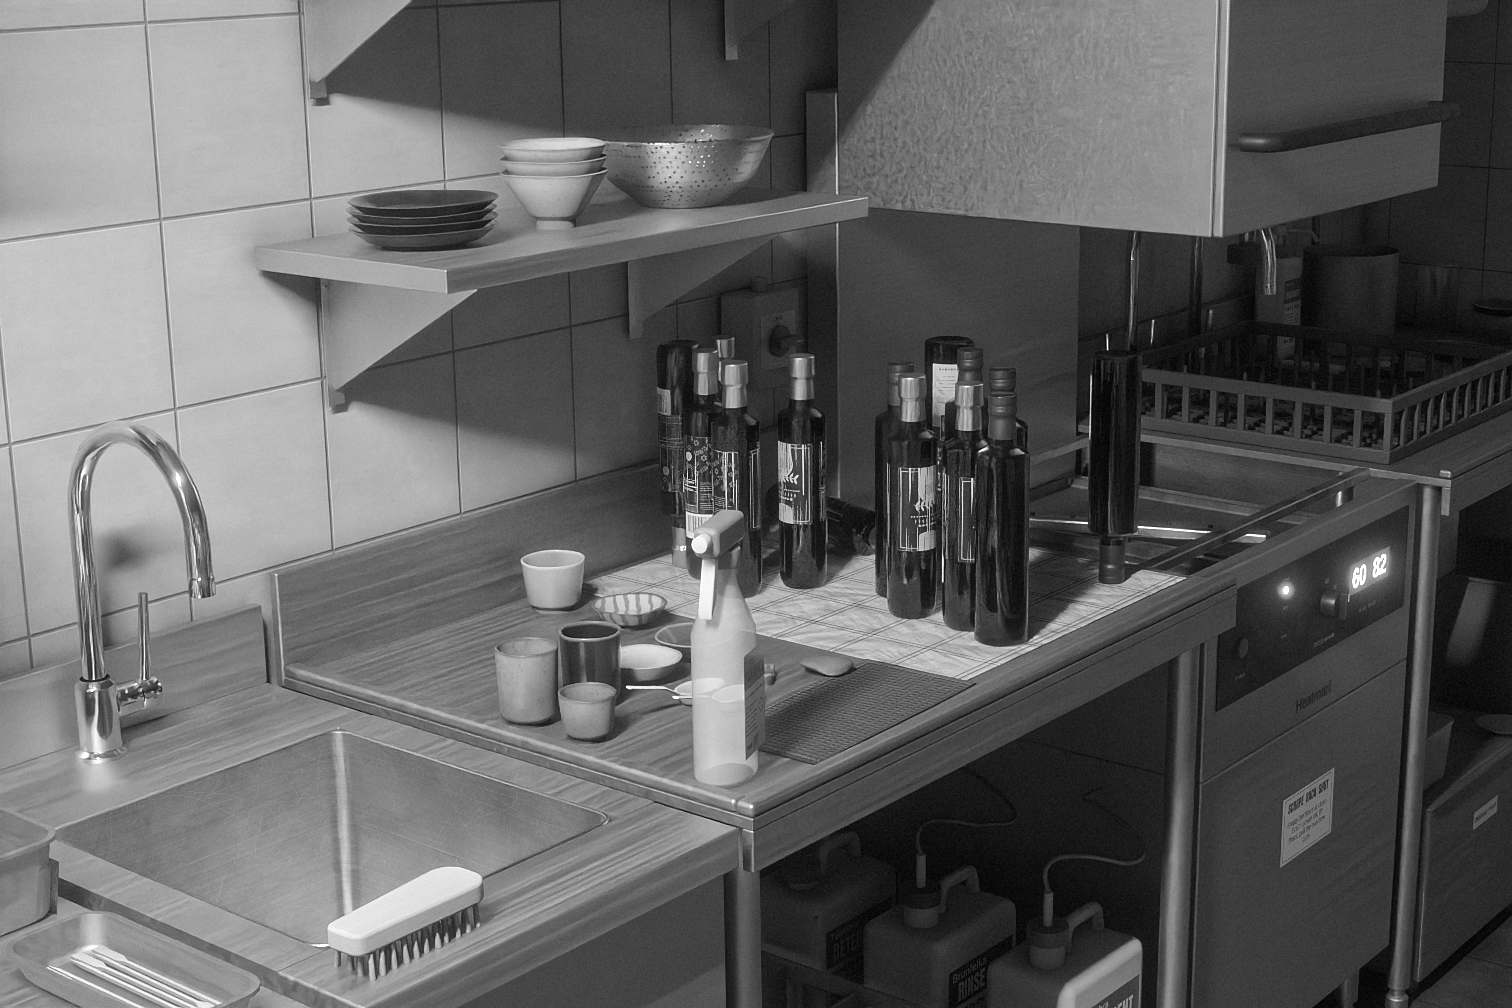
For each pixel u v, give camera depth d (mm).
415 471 2677
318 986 1801
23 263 2229
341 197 2529
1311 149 2908
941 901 3015
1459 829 3652
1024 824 3135
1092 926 2960
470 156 2671
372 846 2377
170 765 2277
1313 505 3531
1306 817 3210
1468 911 3742
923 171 3016
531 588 2745
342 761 2374
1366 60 2996
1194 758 2881
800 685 2487
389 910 1838
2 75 2180
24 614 2289
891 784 2294
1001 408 2543
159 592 2415
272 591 2519
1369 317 4208
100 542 2348
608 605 2722
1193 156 2759
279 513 2527
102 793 2206
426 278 2271
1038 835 3123
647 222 2572
